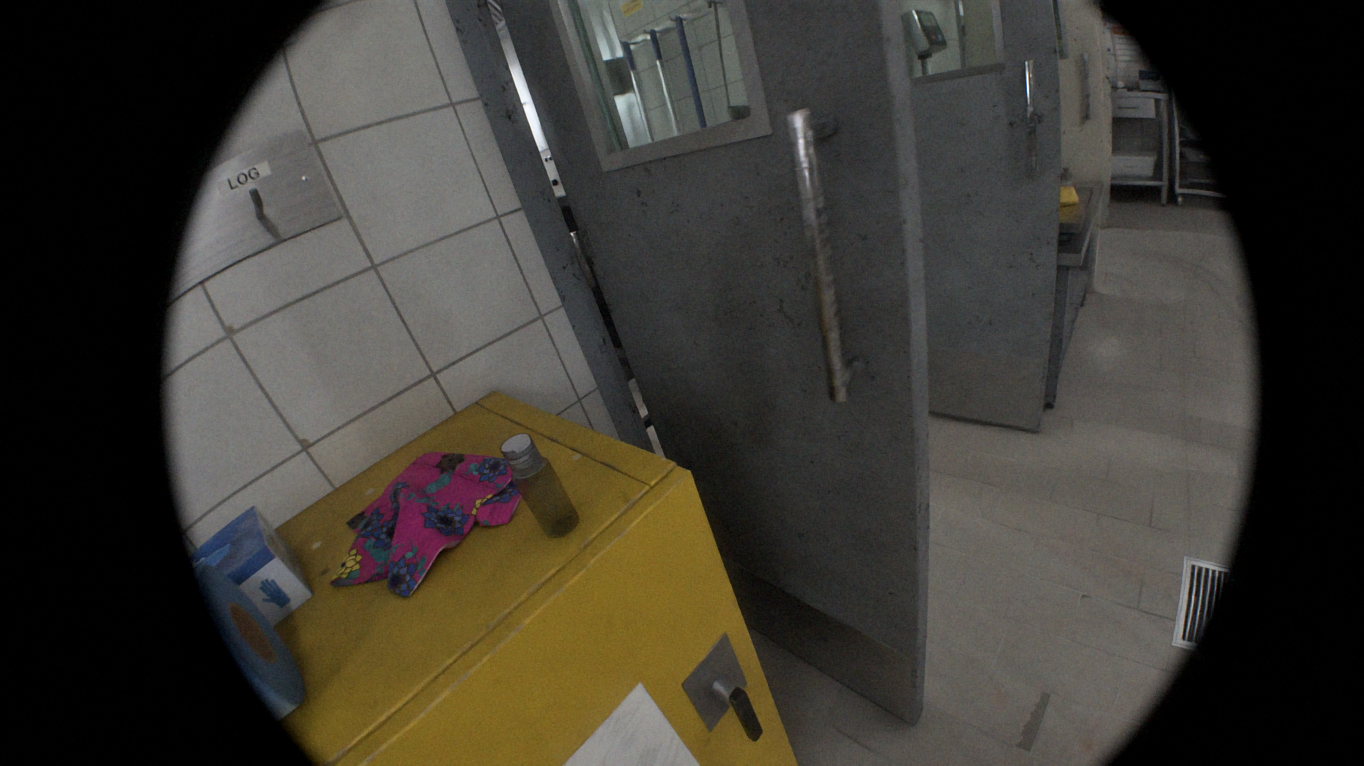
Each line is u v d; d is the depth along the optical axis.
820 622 0.979
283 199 0.512
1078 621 1.042
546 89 0.676
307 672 0.343
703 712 0.555
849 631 0.917
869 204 0.451
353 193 0.575
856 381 0.578
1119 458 1.416
